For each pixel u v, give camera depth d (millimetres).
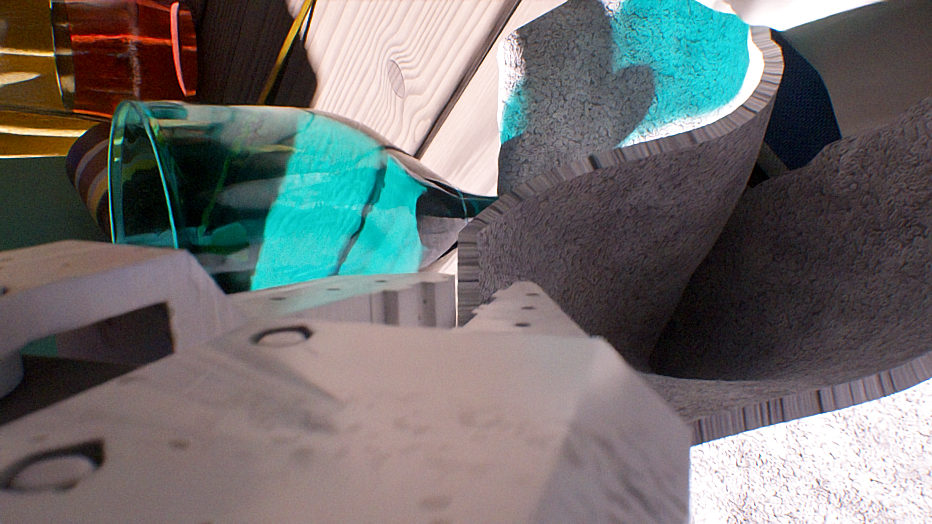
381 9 353
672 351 209
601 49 226
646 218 158
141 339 69
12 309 53
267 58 480
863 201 155
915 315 140
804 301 168
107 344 72
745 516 203
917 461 171
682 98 208
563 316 87
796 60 186
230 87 547
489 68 291
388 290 102
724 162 149
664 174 146
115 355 72
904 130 147
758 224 181
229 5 526
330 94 411
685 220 163
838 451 184
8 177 697
